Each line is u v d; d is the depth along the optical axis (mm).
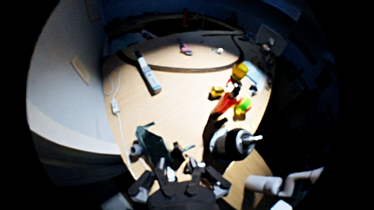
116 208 310
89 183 292
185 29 1005
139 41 887
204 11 2423
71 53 110
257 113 331
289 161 822
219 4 1832
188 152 240
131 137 244
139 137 212
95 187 347
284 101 1415
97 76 310
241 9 1476
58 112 52
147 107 307
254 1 989
